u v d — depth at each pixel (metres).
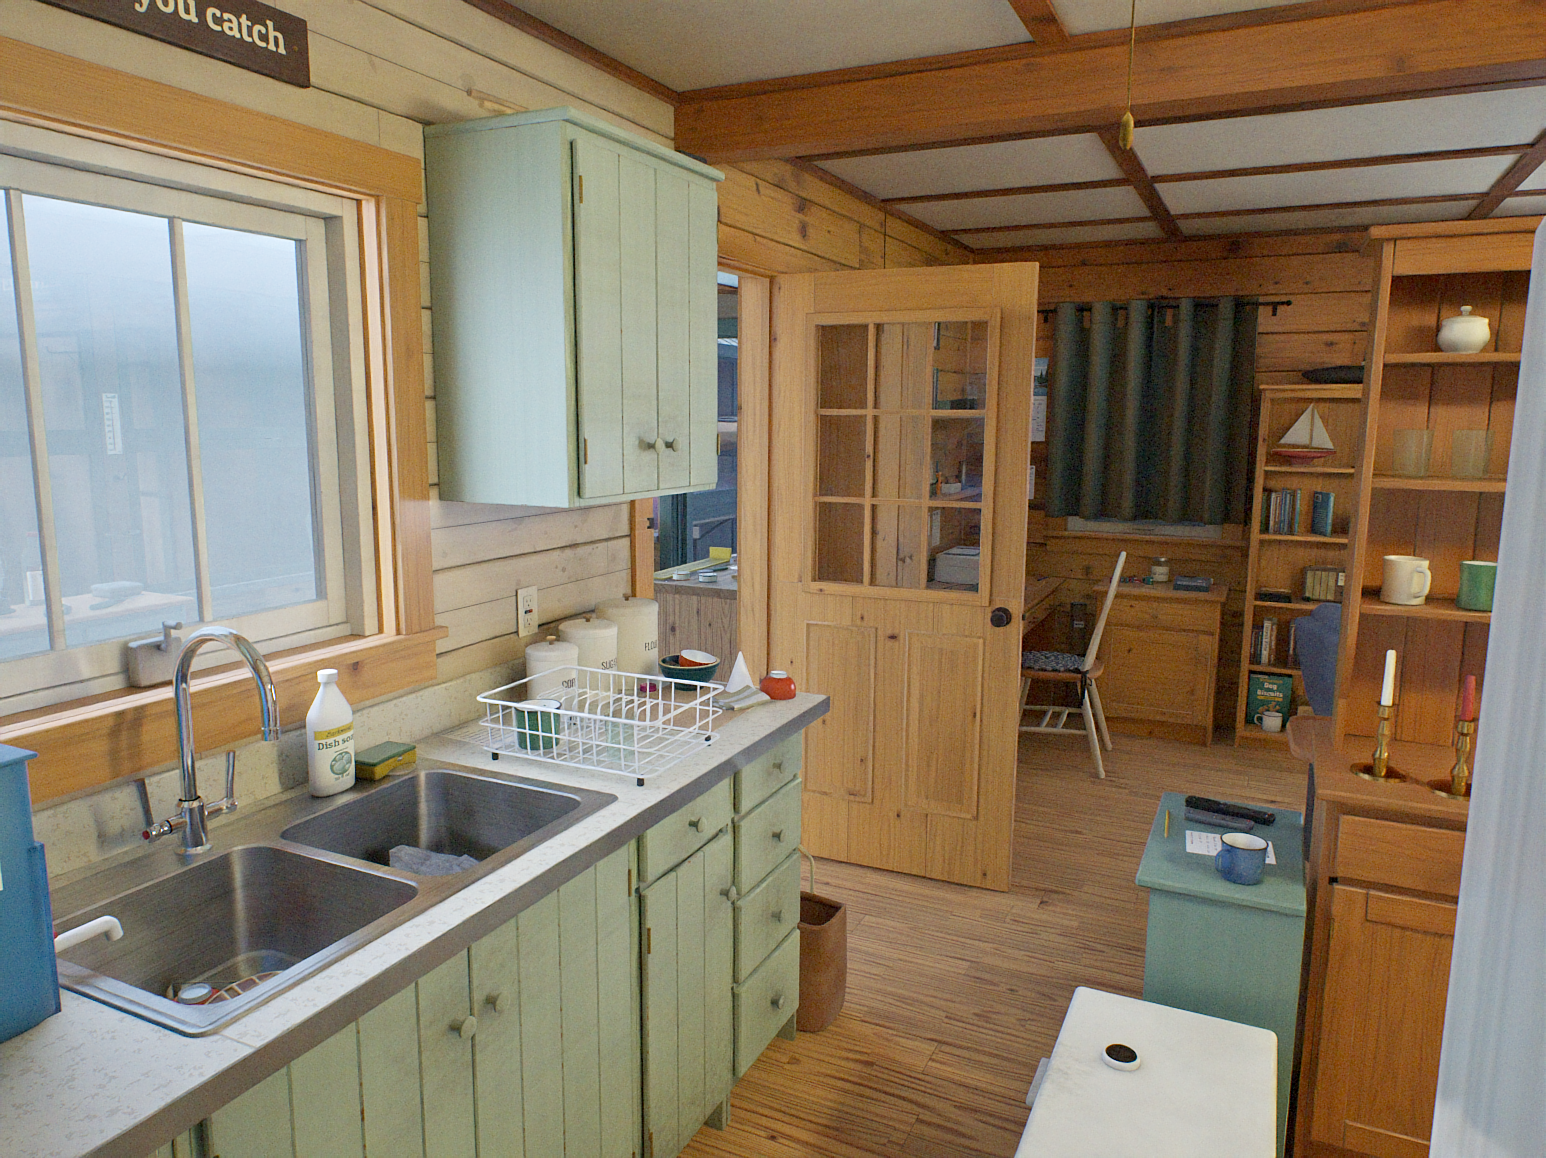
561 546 2.599
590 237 2.025
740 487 3.776
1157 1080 1.910
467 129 2.039
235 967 1.614
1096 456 5.342
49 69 1.445
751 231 3.372
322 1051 1.281
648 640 2.593
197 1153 1.158
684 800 1.926
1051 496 5.461
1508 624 0.305
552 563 2.567
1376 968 2.097
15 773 1.123
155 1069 1.091
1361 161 3.556
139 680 1.699
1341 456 4.963
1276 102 2.373
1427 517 2.314
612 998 1.866
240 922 1.642
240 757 1.796
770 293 3.617
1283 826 2.466
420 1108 1.443
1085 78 2.437
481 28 2.214
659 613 4.298
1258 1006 2.136
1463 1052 0.318
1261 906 2.096
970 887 3.580
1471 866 0.328
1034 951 3.158
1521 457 0.306
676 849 2.034
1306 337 4.989
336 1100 1.307
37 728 1.494
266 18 1.739
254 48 1.723
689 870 2.087
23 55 1.415
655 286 2.243
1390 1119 2.124
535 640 2.529
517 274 2.037
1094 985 2.973
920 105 2.609
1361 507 2.150
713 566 4.725
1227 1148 1.734
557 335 2.016
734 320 6.254
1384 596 2.217
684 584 4.233
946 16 2.305
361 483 2.072
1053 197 4.241
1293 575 5.121
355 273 2.021
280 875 1.642
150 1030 1.159
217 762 1.757
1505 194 4.059
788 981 2.588
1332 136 3.281
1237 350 5.104
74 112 1.478
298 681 1.897
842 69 2.657
